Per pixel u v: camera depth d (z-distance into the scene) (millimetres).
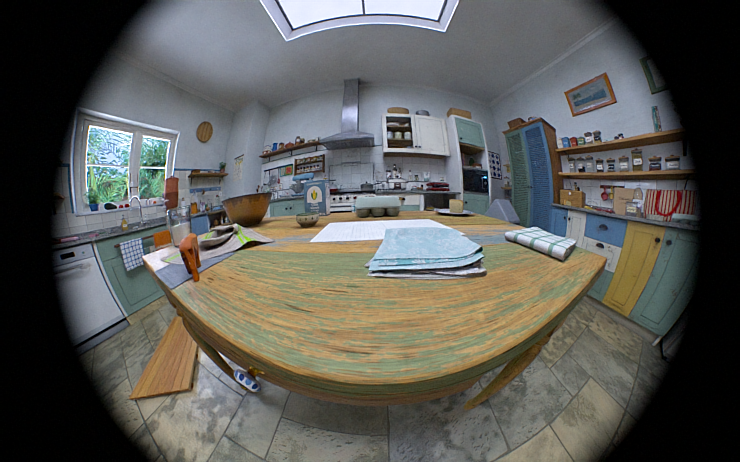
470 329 75
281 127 2397
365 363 61
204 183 1501
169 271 79
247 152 2003
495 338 59
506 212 1251
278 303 106
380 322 95
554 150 869
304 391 97
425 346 70
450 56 1074
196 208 1127
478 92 1848
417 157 2537
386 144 2203
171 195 672
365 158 2553
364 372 55
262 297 109
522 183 1632
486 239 265
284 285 135
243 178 2060
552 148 868
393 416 313
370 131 2460
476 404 225
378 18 564
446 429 183
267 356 52
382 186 2539
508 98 1465
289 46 743
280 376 54
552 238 165
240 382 55
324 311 105
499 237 271
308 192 659
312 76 1676
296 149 2493
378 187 2577
